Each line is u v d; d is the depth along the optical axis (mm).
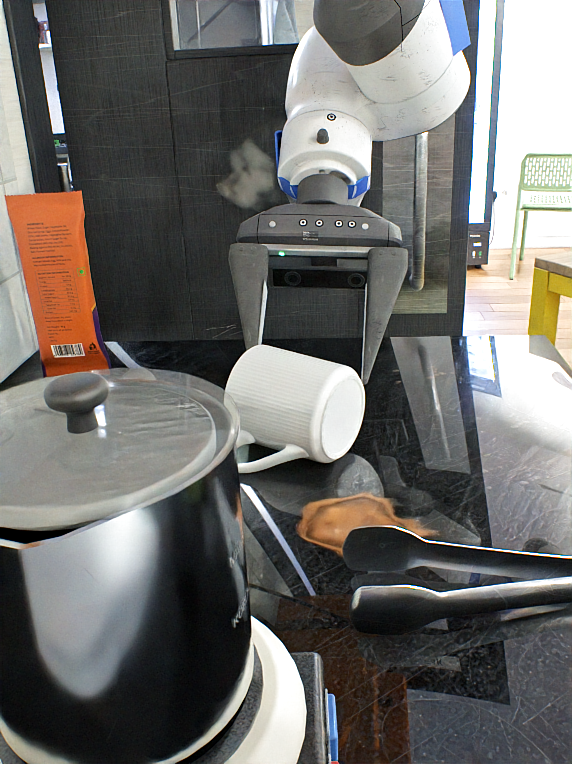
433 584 425
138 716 213
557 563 415
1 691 217
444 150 884
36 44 858
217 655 227
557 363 736
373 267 606
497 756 314
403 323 983
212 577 217
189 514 201
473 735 325
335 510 501
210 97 884
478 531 472
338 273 742
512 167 4857
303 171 635
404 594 373
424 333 986
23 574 178
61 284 702
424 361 757
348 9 550
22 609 185
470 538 466
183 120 898
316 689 286
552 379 699
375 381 714
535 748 317
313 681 290
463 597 382
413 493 519
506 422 617
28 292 707
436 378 714
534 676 356
